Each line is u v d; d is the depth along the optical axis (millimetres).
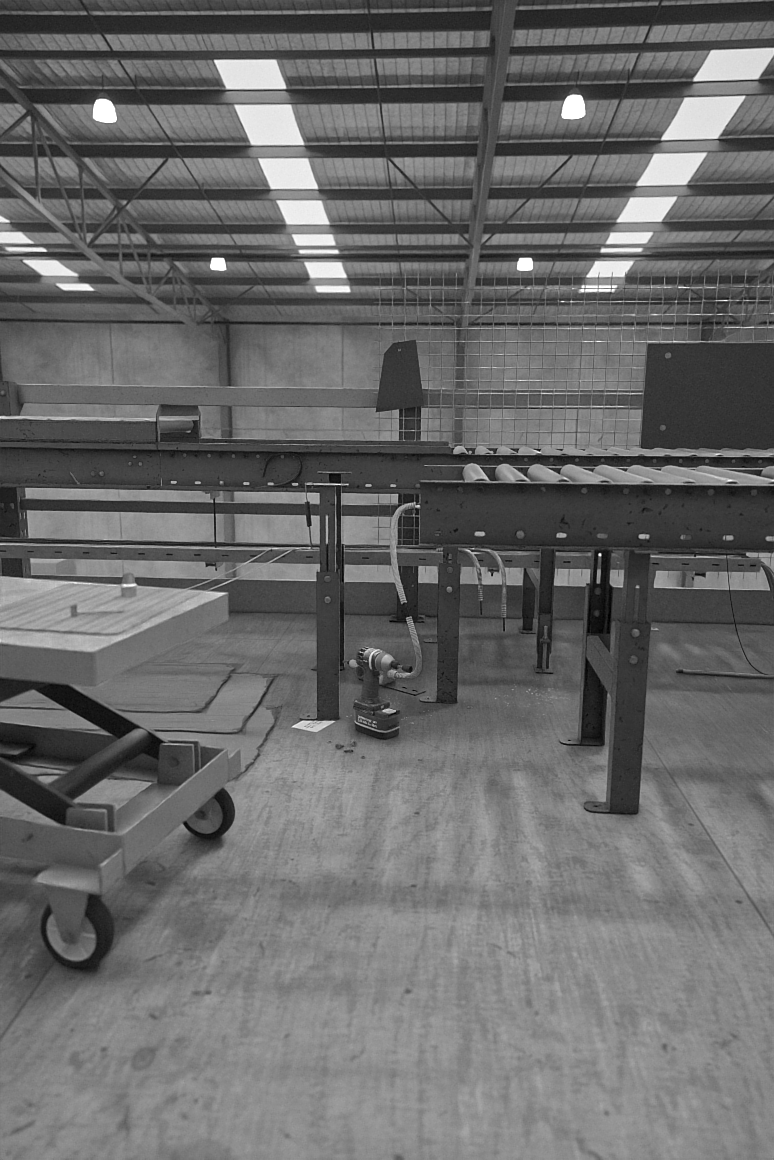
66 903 1371
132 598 1640
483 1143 1080
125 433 2955
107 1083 1170
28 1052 1226
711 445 3422
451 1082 1174
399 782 2098
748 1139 1096
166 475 3003
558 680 2908
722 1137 1097
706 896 1626
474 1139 1086
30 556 3101
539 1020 1292
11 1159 1058
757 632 3579
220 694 2717
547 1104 1140
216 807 1793
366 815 1927
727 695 2776
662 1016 1306
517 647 3311
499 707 2636
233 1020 1286
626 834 1856
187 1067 1197
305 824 1883
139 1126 1103
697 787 2093
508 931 1507
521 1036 1259
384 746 2321
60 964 1414
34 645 1323
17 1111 1127
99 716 1754
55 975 1387
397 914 1553
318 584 2436
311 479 2975
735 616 3716
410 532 3617
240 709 2579
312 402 3611
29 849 1439
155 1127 1101
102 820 1422
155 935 1489
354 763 2208
